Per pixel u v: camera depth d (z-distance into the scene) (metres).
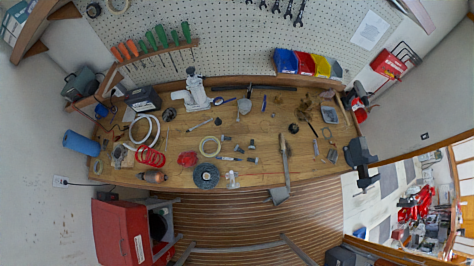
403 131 0.531
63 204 0.305
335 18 0.303
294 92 0.759
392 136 0.655
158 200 1.153
